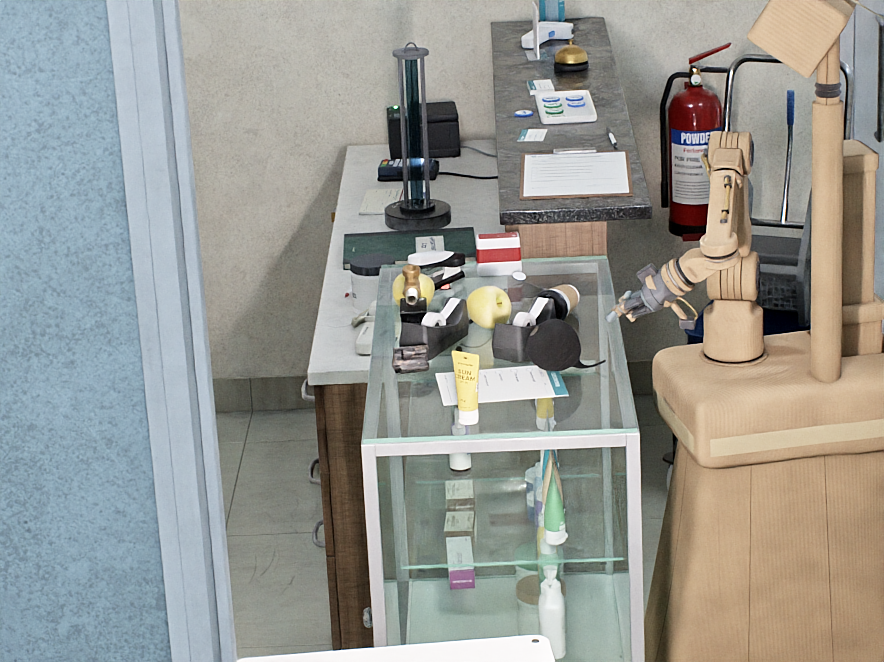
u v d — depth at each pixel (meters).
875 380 4.041
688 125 6.156
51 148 2.064
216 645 2.251
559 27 5.970
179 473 2.161
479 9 6.224
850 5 3.839
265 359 6.570
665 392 4.167
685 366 4.131
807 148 6.349
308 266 6.474
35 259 2.099
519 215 4.622
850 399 4.031
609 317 3.993
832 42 3.762
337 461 4.806
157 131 2.049
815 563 4.190
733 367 4.103
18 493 2.178
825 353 4.013
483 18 6.232
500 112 5.331
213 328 6.539
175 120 2.095
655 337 6.539
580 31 6.058
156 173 2.062
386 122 6.332
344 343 4.884
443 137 6.137
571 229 4.631
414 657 3.324
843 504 4.169
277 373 6.584
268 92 6.305
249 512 5.959
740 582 4.178
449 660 3.310
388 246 5.423
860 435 4.056
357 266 5.001
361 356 4.807
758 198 6.398
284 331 6.540
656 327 6.529
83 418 2.152
